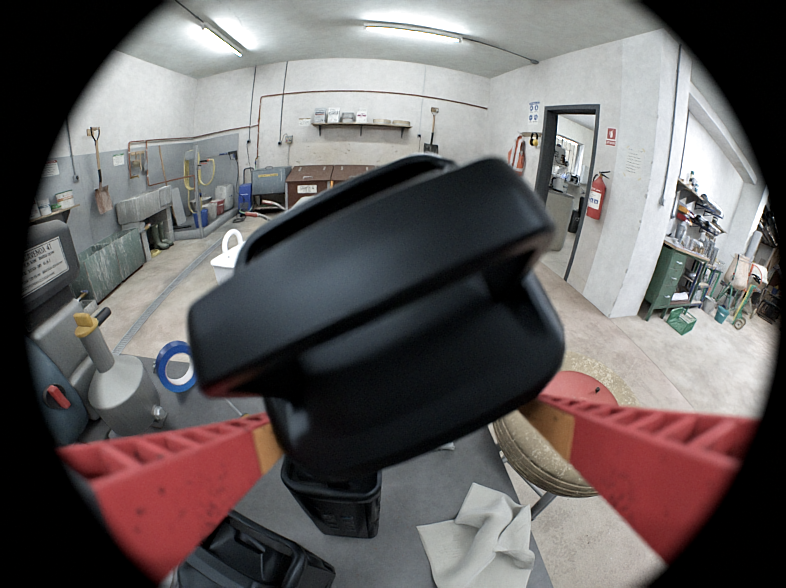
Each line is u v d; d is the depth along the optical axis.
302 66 3.371
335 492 0.185
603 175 1.977
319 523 0.243
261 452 0.062
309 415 0.071
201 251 2.779
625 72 1.334
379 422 0.068
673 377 1.399
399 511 0.342
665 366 1.527
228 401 0.458
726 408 0.986
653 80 1.094
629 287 2.044
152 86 1.913
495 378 0.067
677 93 1.078
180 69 2.241
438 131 4.392
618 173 1.863
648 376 1.443
